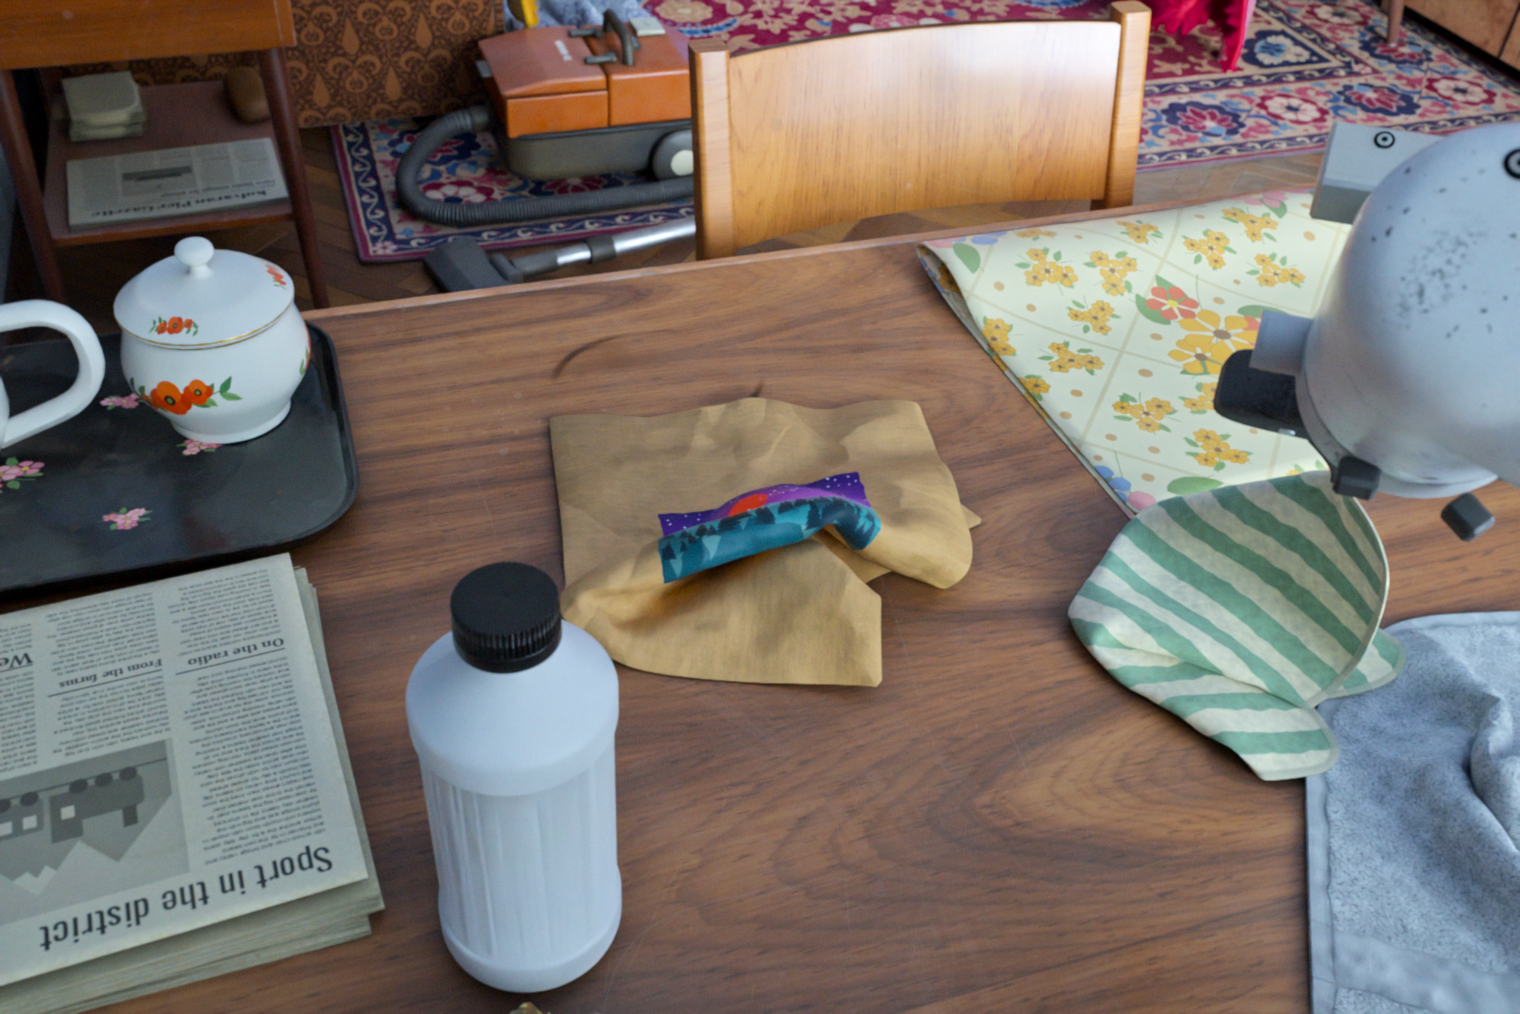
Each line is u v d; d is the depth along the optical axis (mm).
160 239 2380
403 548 728
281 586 672
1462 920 583
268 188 2111
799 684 670
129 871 548
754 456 789
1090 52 1111
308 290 2284
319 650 653
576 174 2533
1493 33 3173
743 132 1039
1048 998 550
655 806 611
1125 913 582
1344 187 468
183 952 533
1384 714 669
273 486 755
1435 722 662
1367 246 339
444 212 2424
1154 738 655
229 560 705
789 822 608
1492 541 778
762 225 1081
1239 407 507
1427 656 674
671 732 643
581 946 528
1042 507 780
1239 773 642
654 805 611
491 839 473
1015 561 745
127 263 2318
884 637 697
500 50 2510
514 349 870
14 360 820
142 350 734
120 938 526
